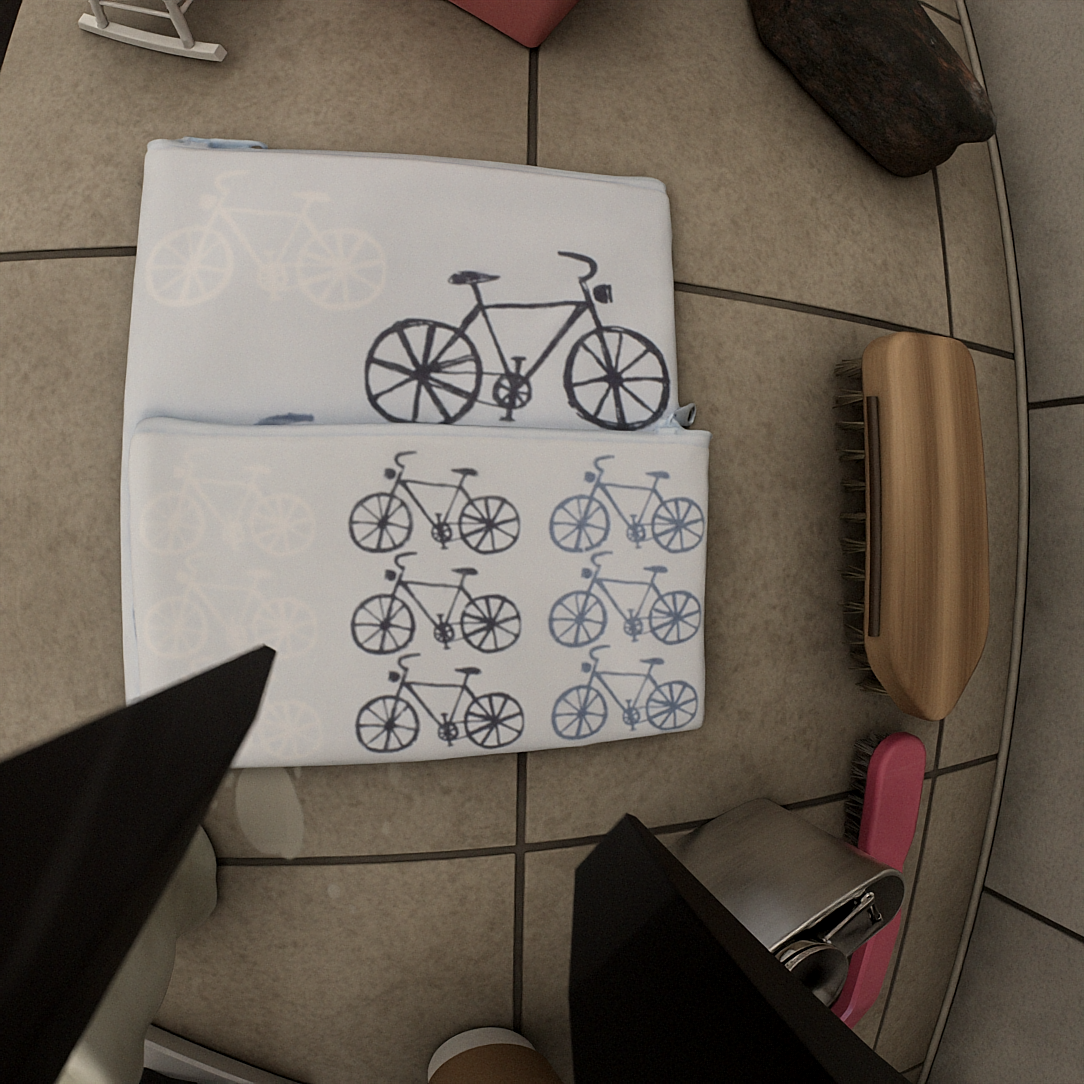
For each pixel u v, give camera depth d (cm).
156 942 15.7
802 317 26.6
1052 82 25.4
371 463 21.1
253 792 21.7
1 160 18.6
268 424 21.1
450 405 22.7
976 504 24.3
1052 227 27.3
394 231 21.4
